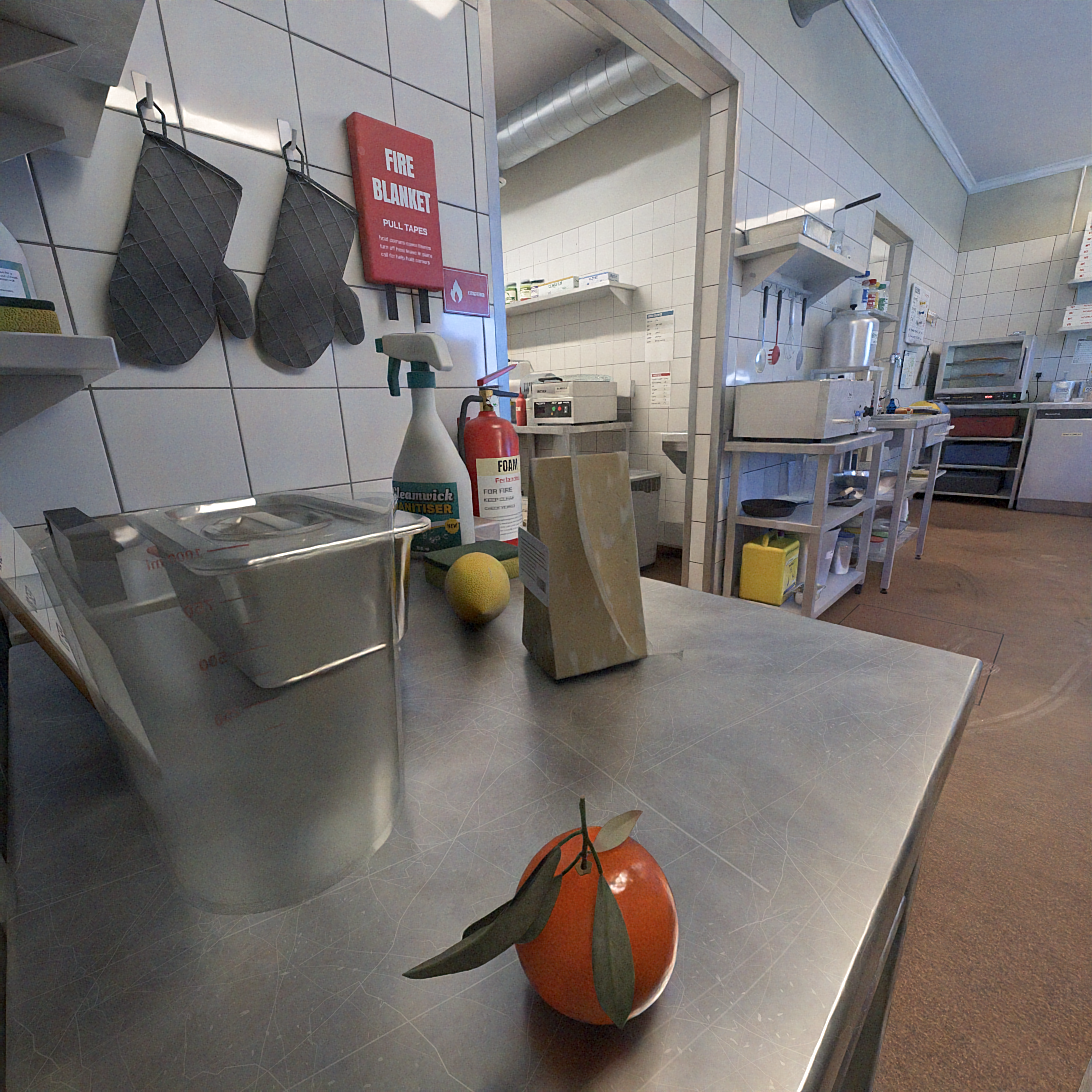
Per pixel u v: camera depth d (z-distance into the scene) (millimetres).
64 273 774
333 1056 155
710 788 257
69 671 241
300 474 1062
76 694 365
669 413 3353
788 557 2300
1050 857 1189
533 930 153
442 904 201
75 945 191
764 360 2276
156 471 894
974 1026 879
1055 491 4306
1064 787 1395
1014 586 2818
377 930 192
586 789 259
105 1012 169
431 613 487
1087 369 4511
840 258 2241
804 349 2763
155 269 819
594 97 2728
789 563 2320
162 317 836
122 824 247
